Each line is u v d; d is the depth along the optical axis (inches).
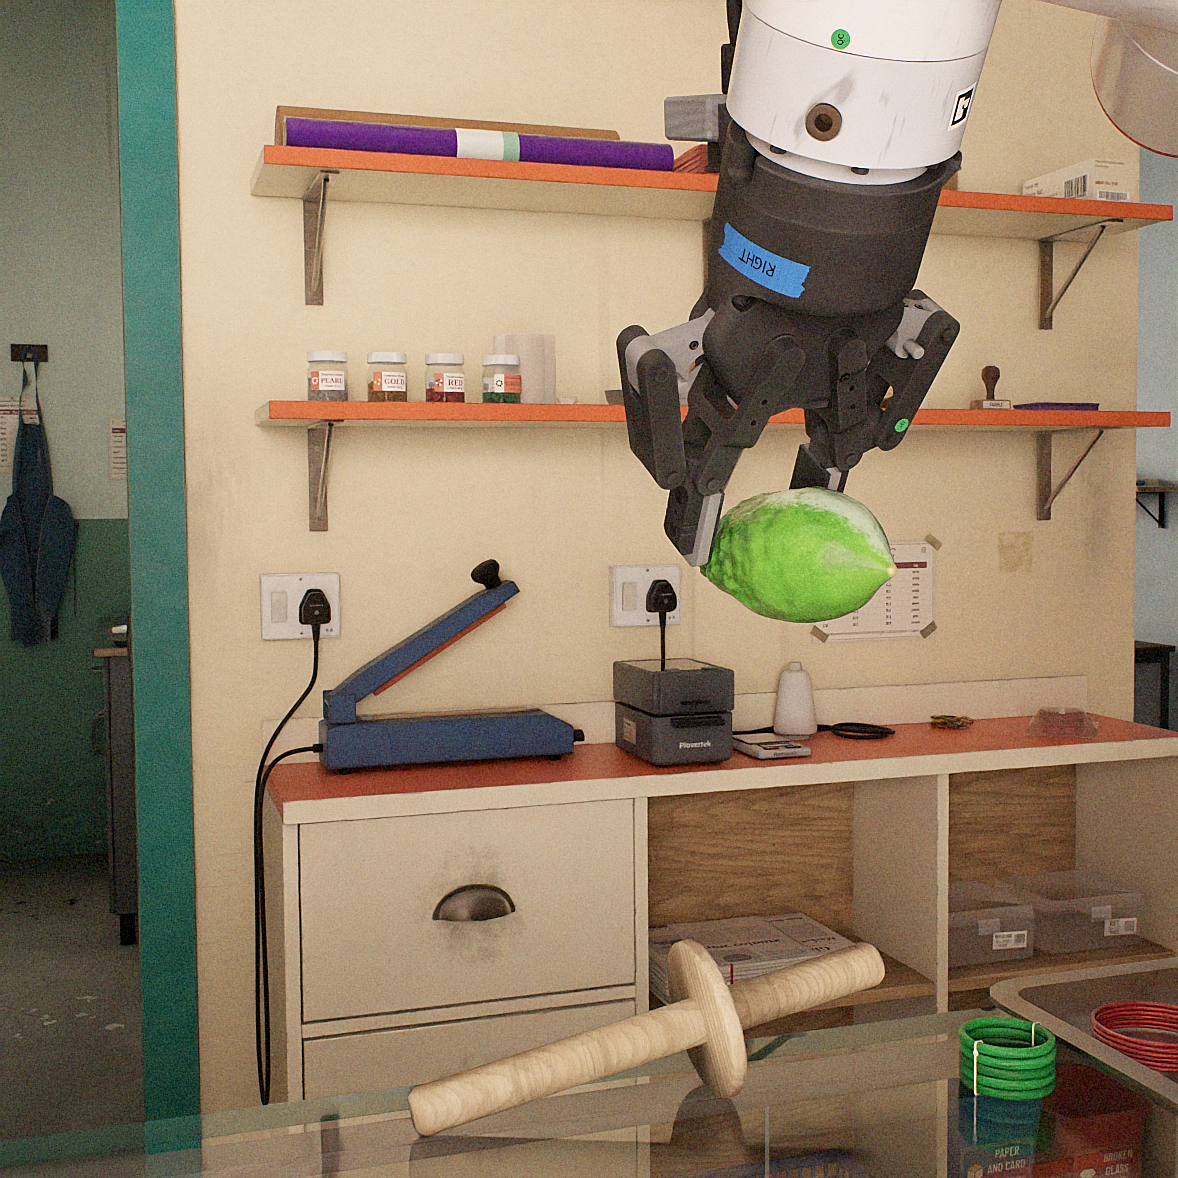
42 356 197.09
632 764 74.33
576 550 80.44
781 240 18.54
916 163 17.79
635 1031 26.48
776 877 84.78
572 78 79.09
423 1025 69.08
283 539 75.40
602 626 81.13
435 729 73.38
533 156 71.79
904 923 80.81
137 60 71.61
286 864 66.53
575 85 79.16
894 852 81.67
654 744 72.83
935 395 87.07
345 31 75.16
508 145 71.28
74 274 198.46
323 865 66.99
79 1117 115.28
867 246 18.44
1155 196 186.35
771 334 20.09
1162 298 185.58
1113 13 16.16
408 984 68.52
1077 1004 30.75
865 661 86.44
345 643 76.66
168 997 74.21
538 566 79.79
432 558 77.91
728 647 83.60
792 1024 85.57
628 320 80.76
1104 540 91.36
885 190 18.07
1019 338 88.72
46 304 197.52
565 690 80.62
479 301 78.05
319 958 67.13
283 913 66.82
